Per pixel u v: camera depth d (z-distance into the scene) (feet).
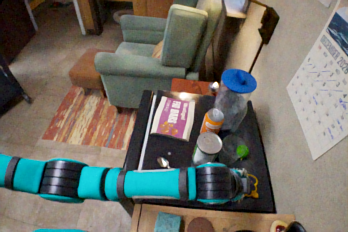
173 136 2.179
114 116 5.767
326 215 1.260
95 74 5.300
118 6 9.831
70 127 5.395
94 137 5.263
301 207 1.569
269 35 2.472
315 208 1.393
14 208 3.895
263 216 1.569
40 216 3.893
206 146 1.777
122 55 4.201
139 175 1.138
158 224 1.403
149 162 2.008
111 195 1.128
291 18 1.993
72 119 5.572
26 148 4.864
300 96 1.760
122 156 5.002
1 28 6.088
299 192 1.632
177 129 2.254
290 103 1.949
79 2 7.407
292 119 1.887
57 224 3.848
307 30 1.699
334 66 1.325
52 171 1.118
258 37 2.958
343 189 1.147
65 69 6.970
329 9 1.365
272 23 2.340
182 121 2.352
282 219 1.559
